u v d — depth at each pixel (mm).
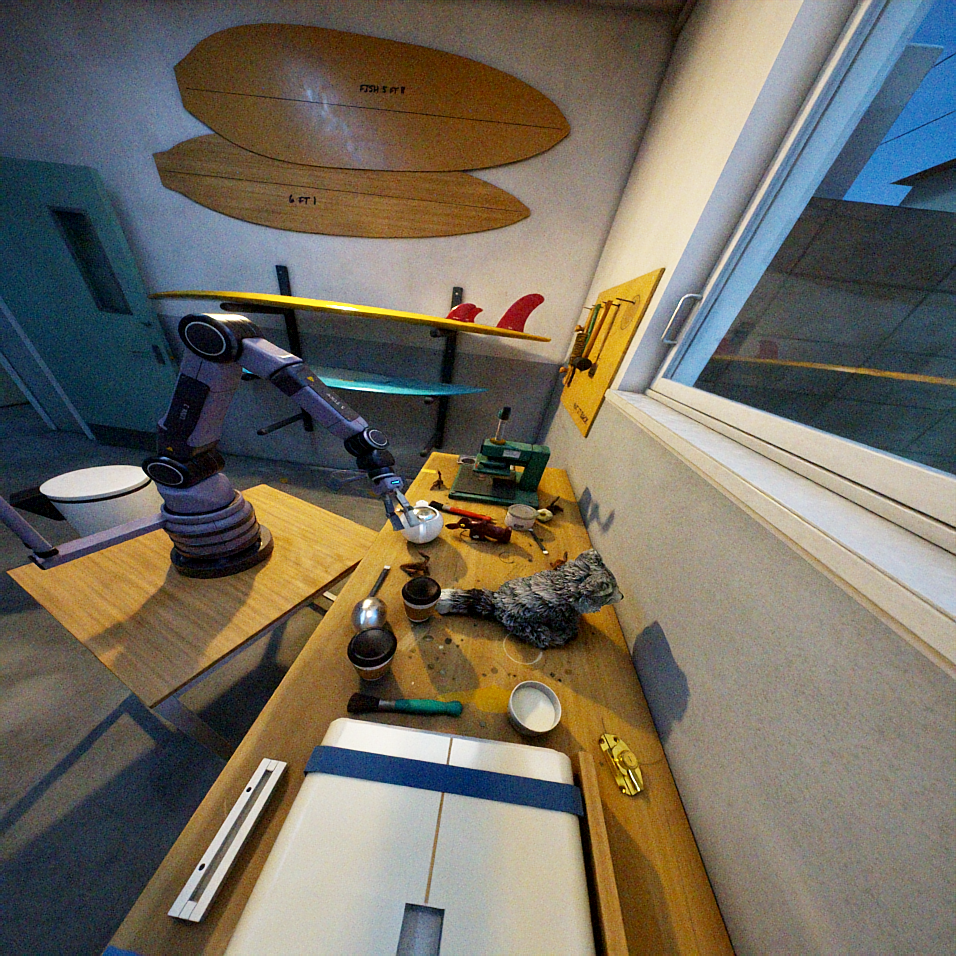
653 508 620
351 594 631
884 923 220
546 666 541
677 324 846
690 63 1009
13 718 981
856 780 250
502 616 576
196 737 636
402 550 764
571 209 1551
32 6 1336
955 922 193
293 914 255
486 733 443
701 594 450
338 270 1813
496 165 1472
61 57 1417
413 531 732
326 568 820
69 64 1428
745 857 315
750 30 688
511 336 1562
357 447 566
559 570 580
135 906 289
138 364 2145
